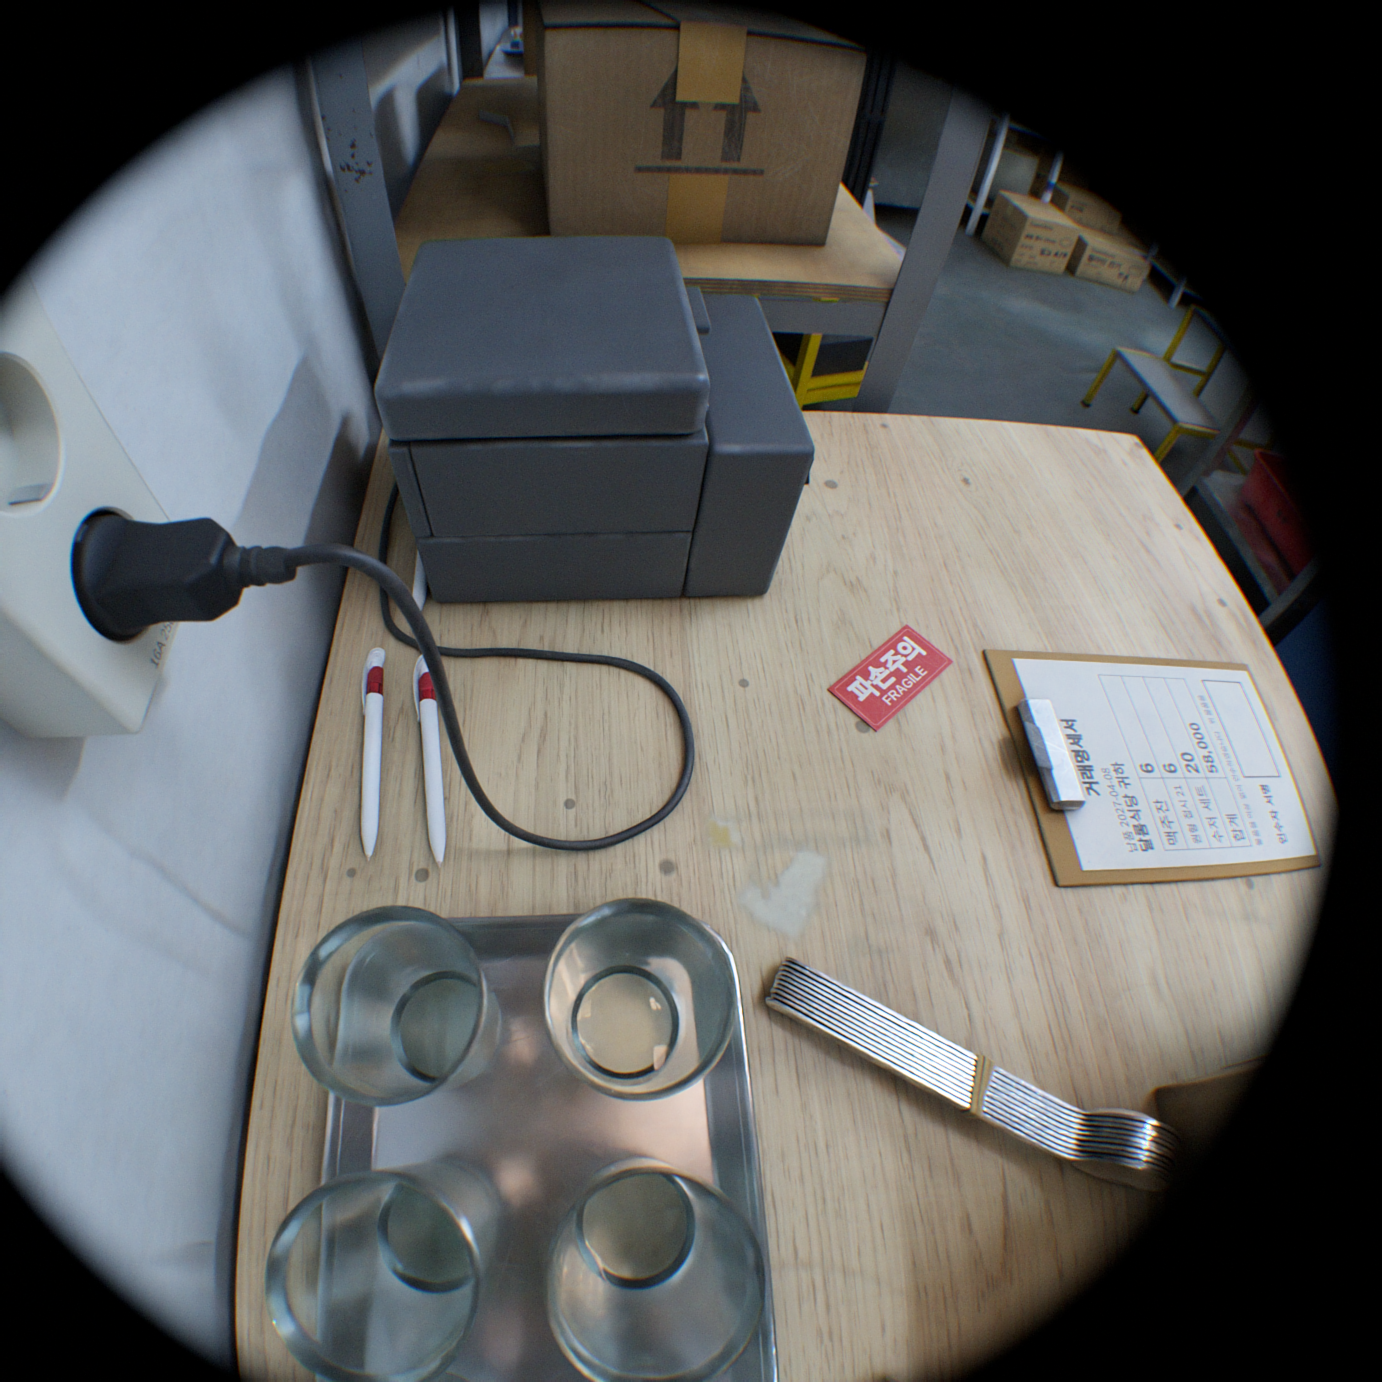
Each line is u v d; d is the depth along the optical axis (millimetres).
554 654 409
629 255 369
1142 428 1956
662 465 343
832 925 332
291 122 344
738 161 452
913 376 2019
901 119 2282
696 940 315
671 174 459
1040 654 418
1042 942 326
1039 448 539
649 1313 246
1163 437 1940
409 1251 256
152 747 252
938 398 1960
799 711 396
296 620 398
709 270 482
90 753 215
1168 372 1754
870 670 411
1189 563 475
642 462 341
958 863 348
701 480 353
